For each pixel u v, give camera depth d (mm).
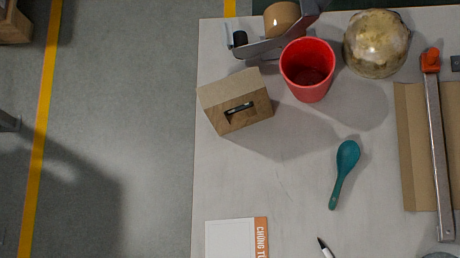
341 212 862
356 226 854
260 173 889
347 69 939
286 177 885
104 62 1890
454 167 873
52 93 1864
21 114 1845
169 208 1715
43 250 1695
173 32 1913
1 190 1764
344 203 866
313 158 892
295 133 908
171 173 1751
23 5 1982
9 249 1701
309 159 892
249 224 862
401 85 919
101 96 1850
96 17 1949
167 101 1831
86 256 1681
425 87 901
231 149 905
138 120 1815
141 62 1883
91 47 1912
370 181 875
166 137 1791
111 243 1690
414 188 865
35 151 1799
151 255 1672
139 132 1801
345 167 878
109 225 1708
